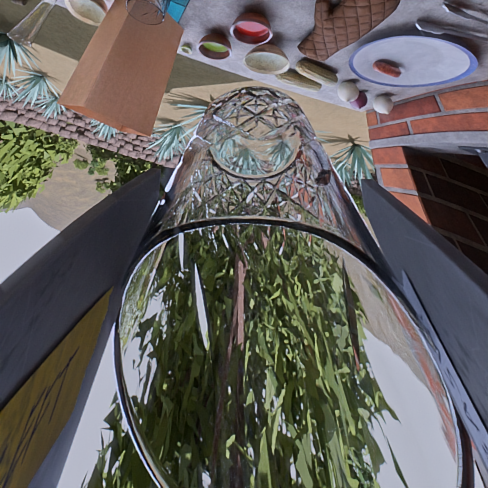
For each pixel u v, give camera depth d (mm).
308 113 3718
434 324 52
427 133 715
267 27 541
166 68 596
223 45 632
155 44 581
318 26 540
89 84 424
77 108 465
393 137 807
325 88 844
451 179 782
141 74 522
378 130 880
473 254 655
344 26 507
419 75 664
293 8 547
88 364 53
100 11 655
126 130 540
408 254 56
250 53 624
